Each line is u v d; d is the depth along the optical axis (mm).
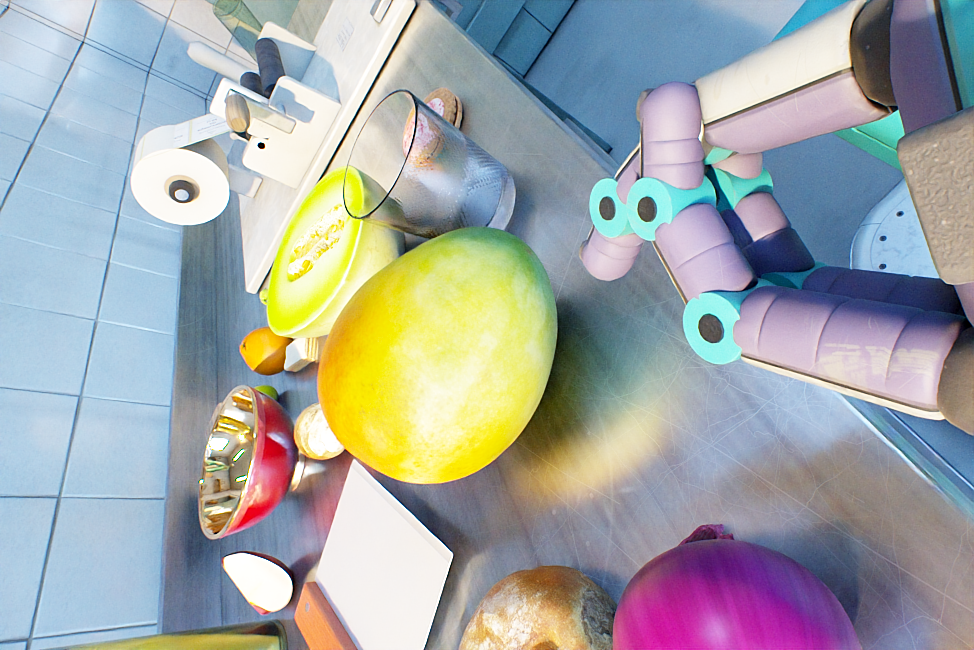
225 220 1047
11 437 623
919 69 66
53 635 520
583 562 269
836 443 202
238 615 553
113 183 1070
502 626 230
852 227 1009
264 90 648
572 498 284
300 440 448
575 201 338
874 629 181
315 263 444
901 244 732
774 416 220
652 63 1488
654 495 250
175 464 678
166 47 1503
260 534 563
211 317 907
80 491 625
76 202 969
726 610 152
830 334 85
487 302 248
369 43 645
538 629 226
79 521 602
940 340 74
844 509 195
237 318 821
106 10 1403
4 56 1167
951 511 174
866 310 83
